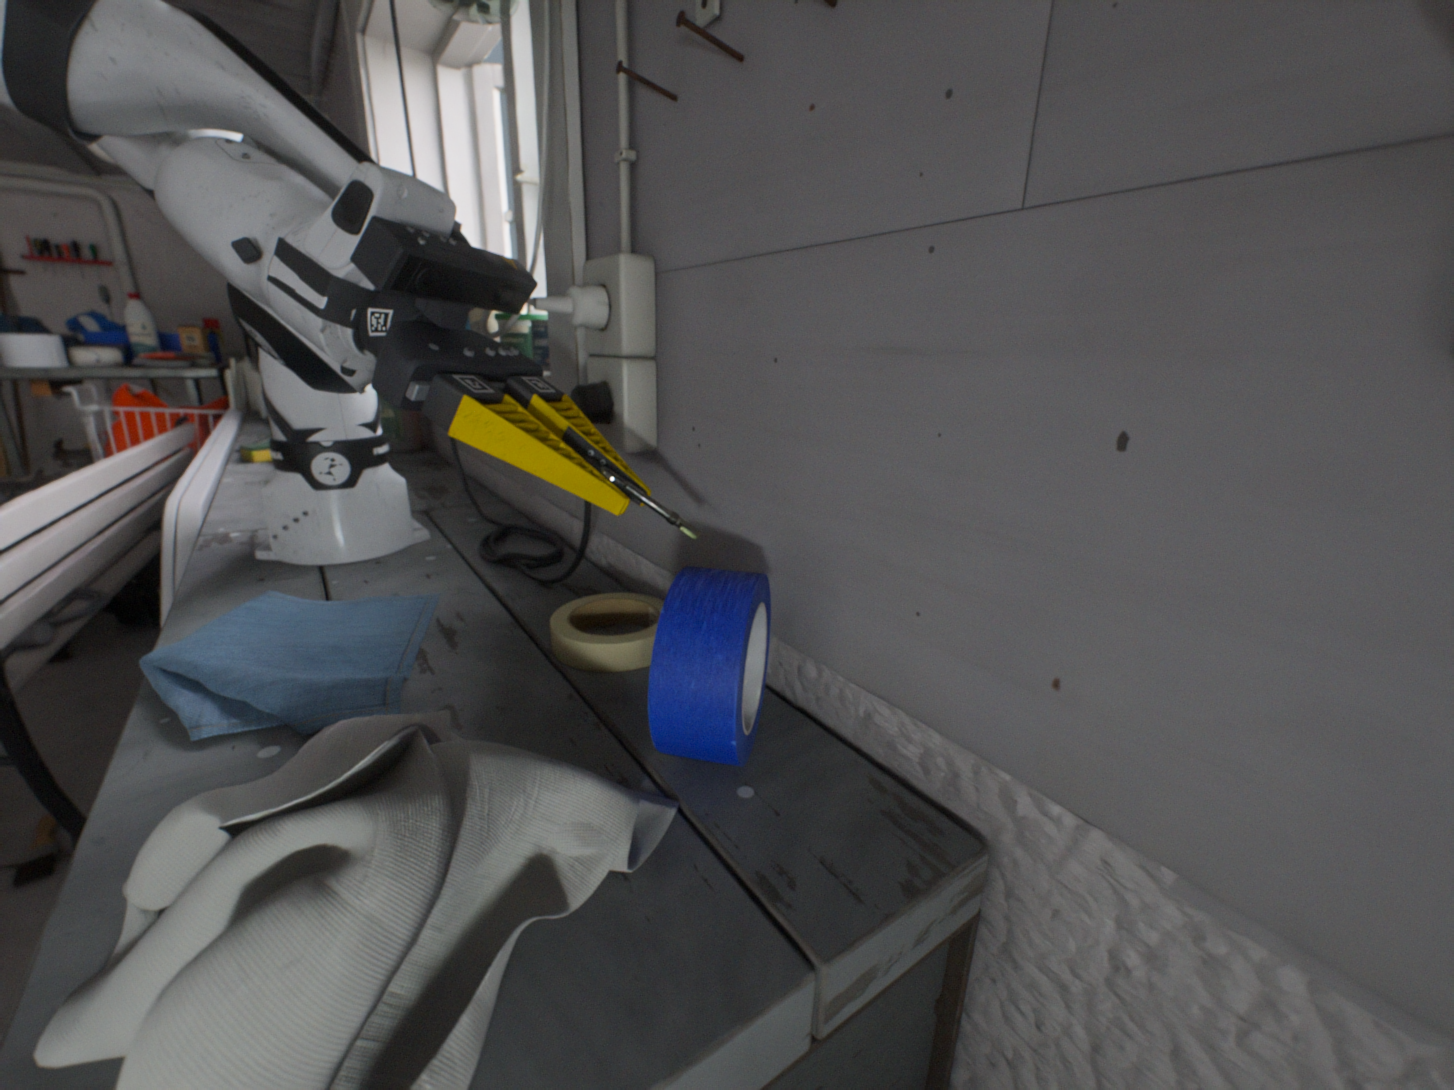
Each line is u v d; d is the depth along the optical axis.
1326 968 0.225
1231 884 0.243
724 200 0.439
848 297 0.358
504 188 1.615
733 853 0.318
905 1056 0.363
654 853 0.317
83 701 1.778
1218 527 0.229
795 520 0.427
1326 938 0.221
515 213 1.203
